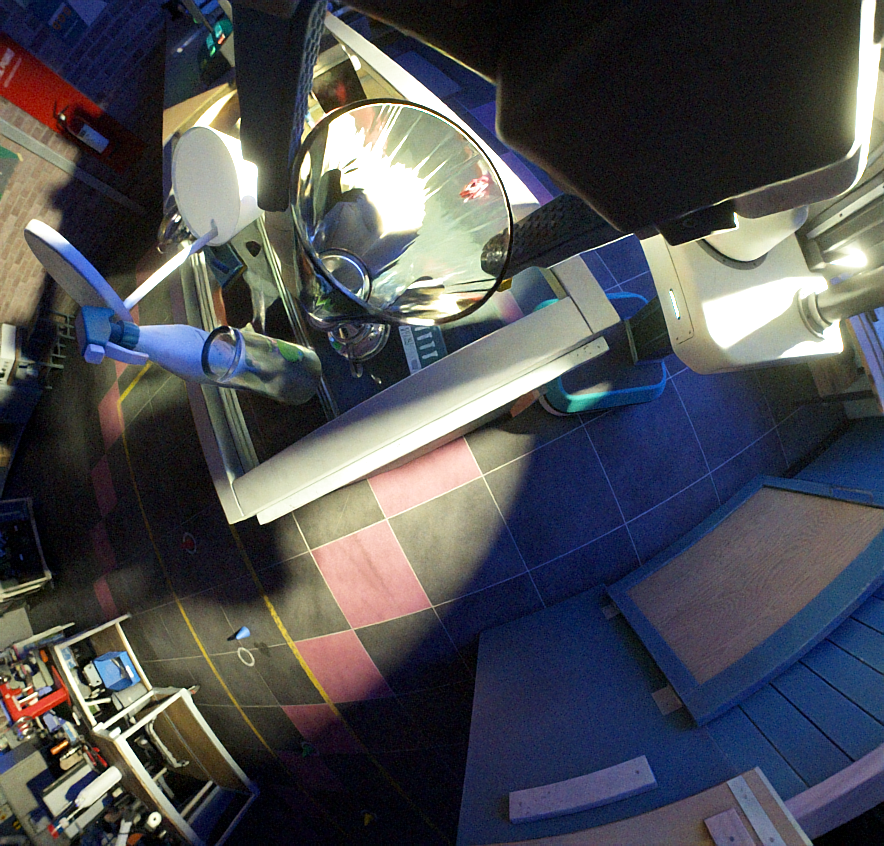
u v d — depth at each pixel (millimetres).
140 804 930
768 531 690
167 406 1708
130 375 1831
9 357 1626
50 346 1966
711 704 401
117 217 1751
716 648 520
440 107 378
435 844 1325
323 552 1451
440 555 1336
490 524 1295
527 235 104
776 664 364
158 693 1610
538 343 353
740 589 612
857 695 227
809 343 257
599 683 690
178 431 1678
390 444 432
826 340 249
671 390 1141
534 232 101
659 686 563
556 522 1241
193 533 1653
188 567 1675
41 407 2403
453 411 415
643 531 1162
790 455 994
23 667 1525
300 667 1497
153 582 1783
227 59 482
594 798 360
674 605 758
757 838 163
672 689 523
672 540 1131
